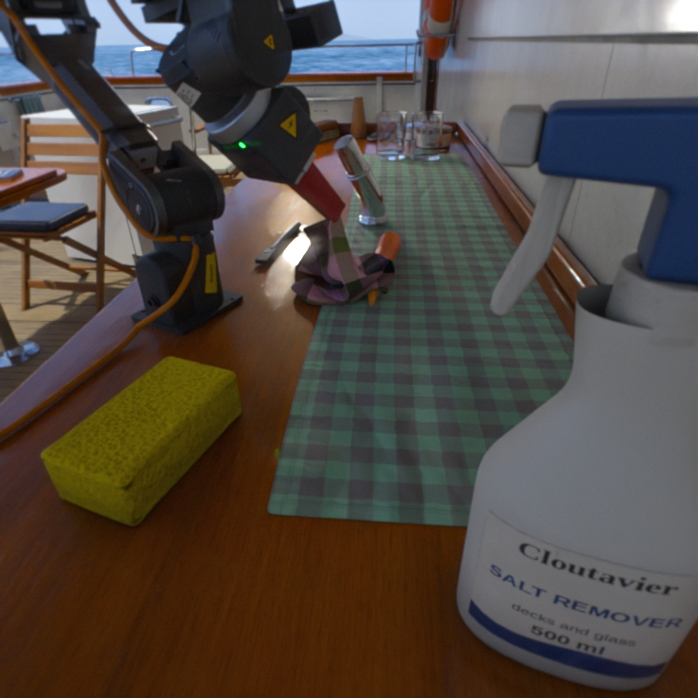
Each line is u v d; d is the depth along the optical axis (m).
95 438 0.324
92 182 2.780
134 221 0.487
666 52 0.418
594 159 0.136
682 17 0.386
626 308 0.155
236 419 0.402
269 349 0.493
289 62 0.371
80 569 0.290
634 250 0.463
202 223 0.522
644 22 0.445
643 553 0.180
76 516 0.322
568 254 0.600
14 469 0.359
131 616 0.265
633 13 0.466
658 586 0.185
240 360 0.477
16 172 1.876
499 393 0.424
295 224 0.792
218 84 0.369
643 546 0.180
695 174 0.130
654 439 0.171
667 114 0.126
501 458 0.207
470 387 0.432
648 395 0.164
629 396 0.167
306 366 0.464
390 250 0.647
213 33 0.340
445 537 0.304
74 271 2.839
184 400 0.357
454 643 0.250
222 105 0.409
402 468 0.352
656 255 0.144
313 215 0.869
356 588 0.276
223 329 0.529
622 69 0.498
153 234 0.493
